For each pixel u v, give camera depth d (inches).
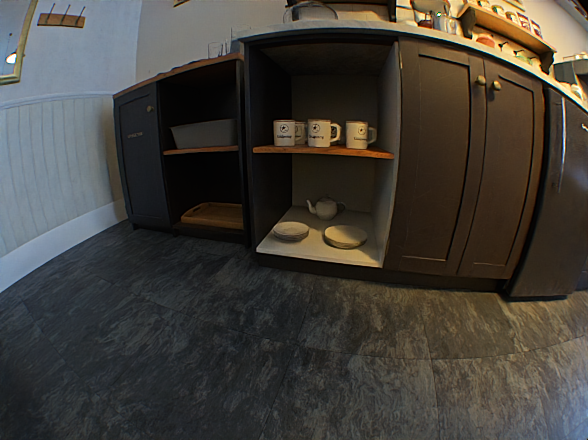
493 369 14.89
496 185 20.70
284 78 40.14
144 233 53.35
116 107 41.90
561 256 16.67
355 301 30.27
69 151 41.57
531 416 6.53
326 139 29.84
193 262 40.81
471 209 22.92
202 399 17.13
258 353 22.86
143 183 47.48
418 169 24.11
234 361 21.75
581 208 12.61
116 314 26.63
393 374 18.71
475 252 24.45
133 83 56.00
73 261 39.03
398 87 21.59
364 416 14.98
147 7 44.42
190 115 49.43
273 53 29.71
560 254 16.72
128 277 35.39
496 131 18.12
